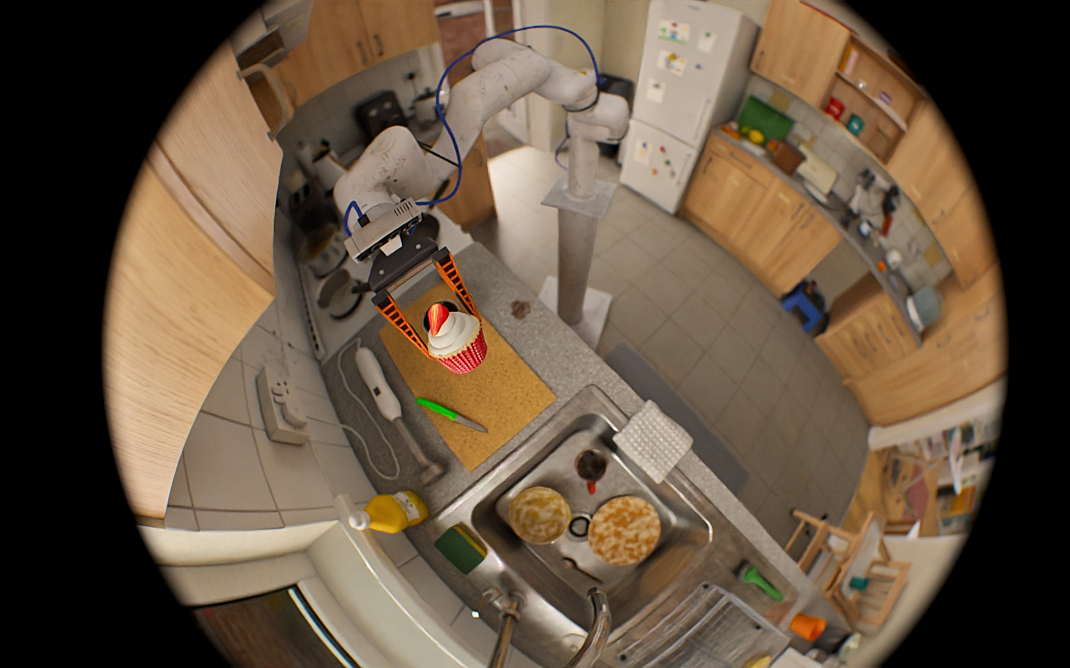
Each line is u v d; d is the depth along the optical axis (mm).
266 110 271
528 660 345
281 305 549
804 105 839
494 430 564
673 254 1915
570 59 1581
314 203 689
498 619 401
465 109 289
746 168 1286
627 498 646
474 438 556
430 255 314
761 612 361
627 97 1876
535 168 2329
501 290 699
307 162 936
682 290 1790
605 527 627
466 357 290
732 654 313
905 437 872
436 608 337
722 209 1674
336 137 1029
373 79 883
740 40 612
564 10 1063
